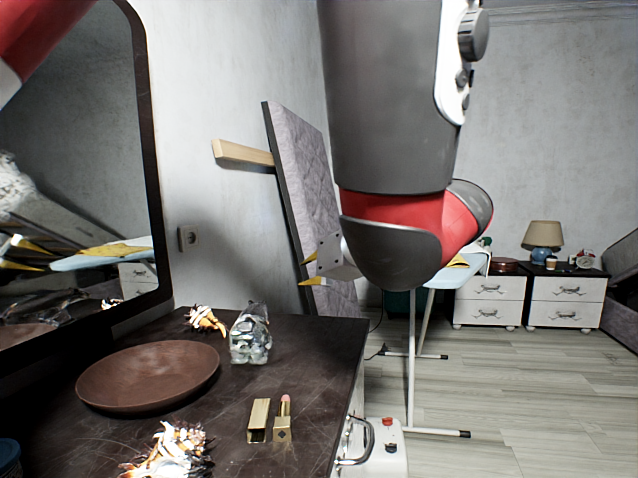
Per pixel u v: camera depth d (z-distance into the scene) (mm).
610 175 2145
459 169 2332
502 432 1216
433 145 196
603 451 1092
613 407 1327
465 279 816
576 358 1754
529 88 2132
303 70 1802
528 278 2096
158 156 745
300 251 1373
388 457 878
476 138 2266
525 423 1260
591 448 1110
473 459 1090
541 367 1678
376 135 194
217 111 979
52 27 169
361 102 186
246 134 1171
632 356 1744
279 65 1451
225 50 1002
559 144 2169
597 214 2212
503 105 2186
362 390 724
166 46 746
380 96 180
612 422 1236
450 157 209
